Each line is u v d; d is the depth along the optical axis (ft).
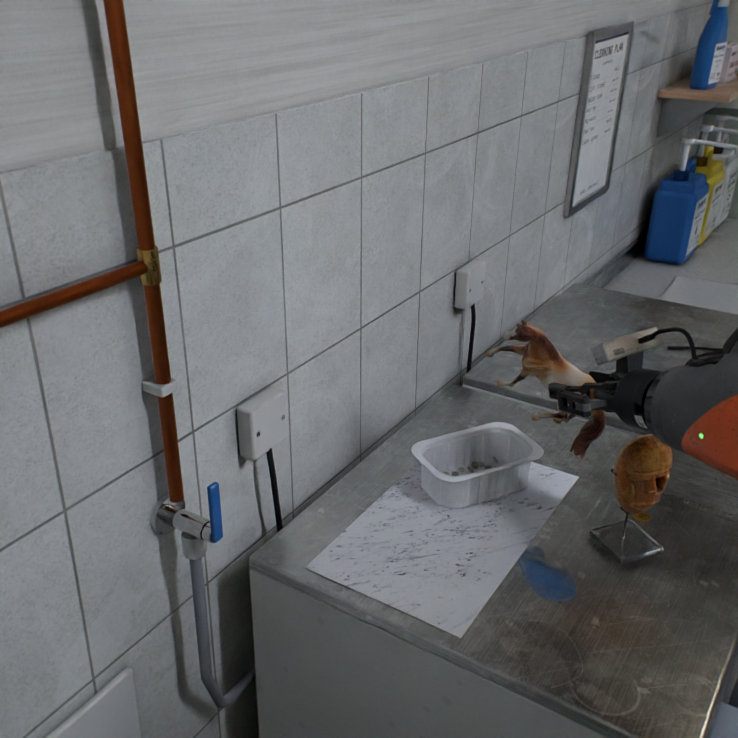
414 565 3.787
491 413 5.031
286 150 3.654
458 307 5.528
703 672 3.291
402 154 4.499
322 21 3.693
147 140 3.020
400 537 3.962
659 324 6.246
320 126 3.820
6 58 2.510
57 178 2.715
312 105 3.732
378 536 3.967
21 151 2.618
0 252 2.611
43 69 2.616
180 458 3.568
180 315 3.344
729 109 10.100
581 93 6.515
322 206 3.987
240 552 4.140
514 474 4.233
